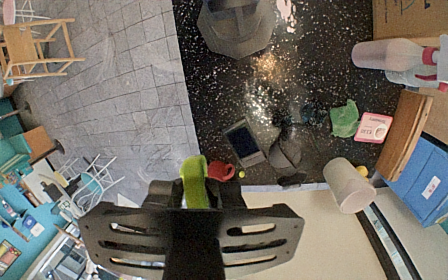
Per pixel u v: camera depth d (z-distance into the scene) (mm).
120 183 2105
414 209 759
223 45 360
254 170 563
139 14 926
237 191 118
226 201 106
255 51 355
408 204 837
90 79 1281
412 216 885
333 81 359
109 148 1747
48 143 1963
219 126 494
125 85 1270
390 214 1021
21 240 1589
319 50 327
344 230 414
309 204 556
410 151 309
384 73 305
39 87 1440
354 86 350
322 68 349
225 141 519
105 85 1296
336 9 261
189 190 149
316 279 307
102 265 69
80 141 1812
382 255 272
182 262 57
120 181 2080
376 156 442
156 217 70
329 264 333
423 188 700
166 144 1546
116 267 70
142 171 1843
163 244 72
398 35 187
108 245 73
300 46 334
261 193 662
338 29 286
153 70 1167
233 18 267
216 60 391
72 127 1701
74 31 1012
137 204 2333
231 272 83
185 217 72
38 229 2036
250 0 203
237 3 209
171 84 1214
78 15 924
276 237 83
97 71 1226
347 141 439
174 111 1337
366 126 396
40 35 1027
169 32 991
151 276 75
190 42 374
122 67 1181
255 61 377
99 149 1802
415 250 627
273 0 286
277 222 82
